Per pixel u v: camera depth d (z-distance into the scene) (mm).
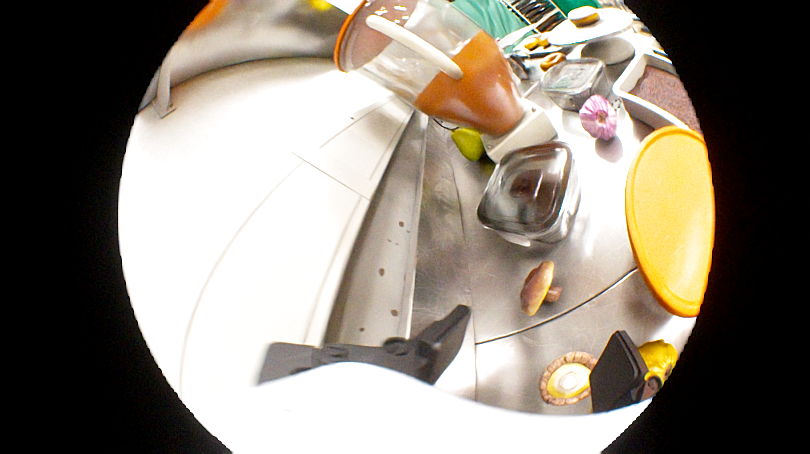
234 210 83
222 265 63
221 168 118
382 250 211
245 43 159
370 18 97
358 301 156
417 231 244
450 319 69
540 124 219
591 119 133
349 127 236
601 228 122
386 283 188
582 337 91
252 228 89
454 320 69
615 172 120
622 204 105
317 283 101
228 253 69
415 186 348
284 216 110
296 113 248
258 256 83
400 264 216
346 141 211
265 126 188
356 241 195
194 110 91
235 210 84
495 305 194
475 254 272
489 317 191
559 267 150
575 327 102
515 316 164
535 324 140
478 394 132
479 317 203
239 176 133
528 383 102
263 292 75
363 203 170
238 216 84
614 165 122
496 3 694
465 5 768
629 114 98
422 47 115
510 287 191
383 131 298
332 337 120
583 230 142
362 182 184
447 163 505
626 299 70
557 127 228
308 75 369
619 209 108
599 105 115
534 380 100
